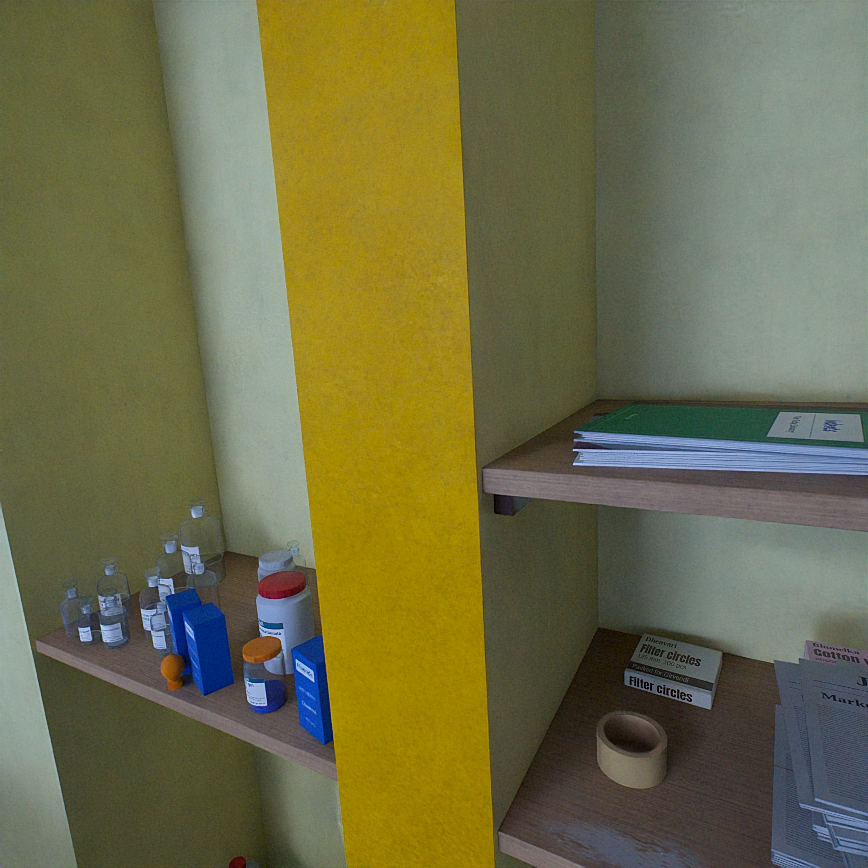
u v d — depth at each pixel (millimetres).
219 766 1740
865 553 930
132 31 1408
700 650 1034
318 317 689
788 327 921
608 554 1143
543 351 805
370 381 670
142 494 1482
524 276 728
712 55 901
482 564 649
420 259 607
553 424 860
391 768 778
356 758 809
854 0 808
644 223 995
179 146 1501
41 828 1438
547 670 885
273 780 1841
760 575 1013
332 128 629
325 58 616
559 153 831
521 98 694
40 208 1245
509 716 746
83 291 1331
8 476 1212
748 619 1037
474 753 702
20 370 1224
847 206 855
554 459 650
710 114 917
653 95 951
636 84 960
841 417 638
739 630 1049
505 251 670
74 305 1315
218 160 1445
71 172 1297
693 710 921
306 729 928
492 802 706
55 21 1255
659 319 1013
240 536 1686
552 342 839
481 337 621
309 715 911
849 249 864
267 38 648
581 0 896
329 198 648
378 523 706
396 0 565
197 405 1618
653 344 1026
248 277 1472
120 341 1414
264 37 649
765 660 1037
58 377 1291
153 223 1478
